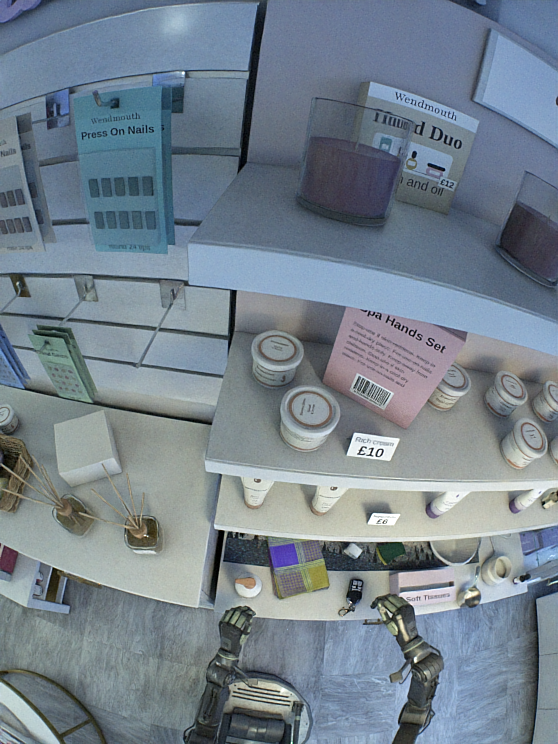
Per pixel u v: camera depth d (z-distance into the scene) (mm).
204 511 642
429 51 203
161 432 751
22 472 570
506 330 204
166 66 240
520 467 409
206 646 1268
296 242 193
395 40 201
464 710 977
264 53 231
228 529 605
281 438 415
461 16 154
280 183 280
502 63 181
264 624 1390
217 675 625
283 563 925
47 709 767
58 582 1253
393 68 229
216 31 210
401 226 246
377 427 443
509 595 855
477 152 283
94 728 783
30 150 223
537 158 263
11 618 1075
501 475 406
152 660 1161
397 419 442
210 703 583
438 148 252
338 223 225
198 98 275
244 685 991
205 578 722
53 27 178
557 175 269
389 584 907
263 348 443
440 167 267
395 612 593
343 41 213
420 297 195
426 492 681
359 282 192
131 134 210
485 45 173
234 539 971
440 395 456
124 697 974
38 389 787
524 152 263
